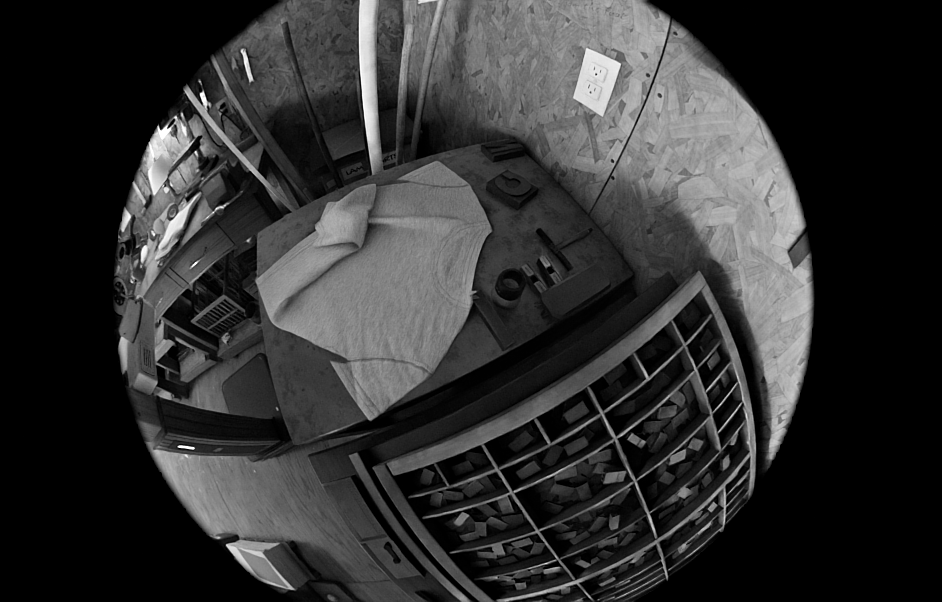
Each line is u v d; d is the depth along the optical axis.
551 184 0.482
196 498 0.520
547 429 0.229
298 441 0.270
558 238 0.422
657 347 0.209
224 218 0.503
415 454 0.231
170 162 0.346
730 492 0.098
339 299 0.359
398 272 0.380
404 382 0.317
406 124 0.906
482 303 0.350
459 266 0.389
